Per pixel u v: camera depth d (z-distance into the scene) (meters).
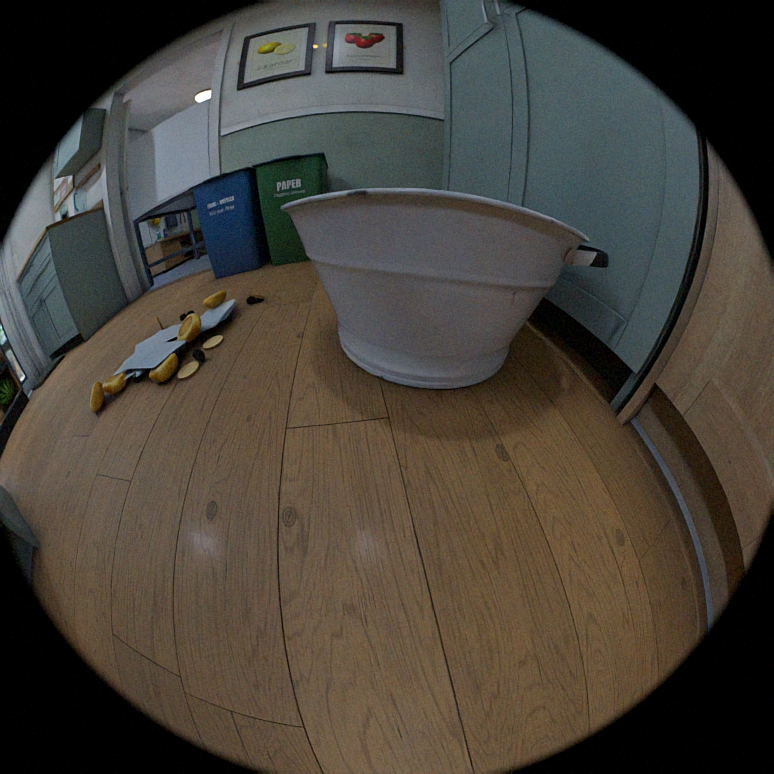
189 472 0.207
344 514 0.195
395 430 0.268
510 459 0.236
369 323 0.267
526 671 0.063
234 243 0.799
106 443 0.206
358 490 0.214
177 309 0.637
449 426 0.272
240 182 0.603
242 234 0.781
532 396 0.310
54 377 0.361
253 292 0.653
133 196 0.672
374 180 0.994
